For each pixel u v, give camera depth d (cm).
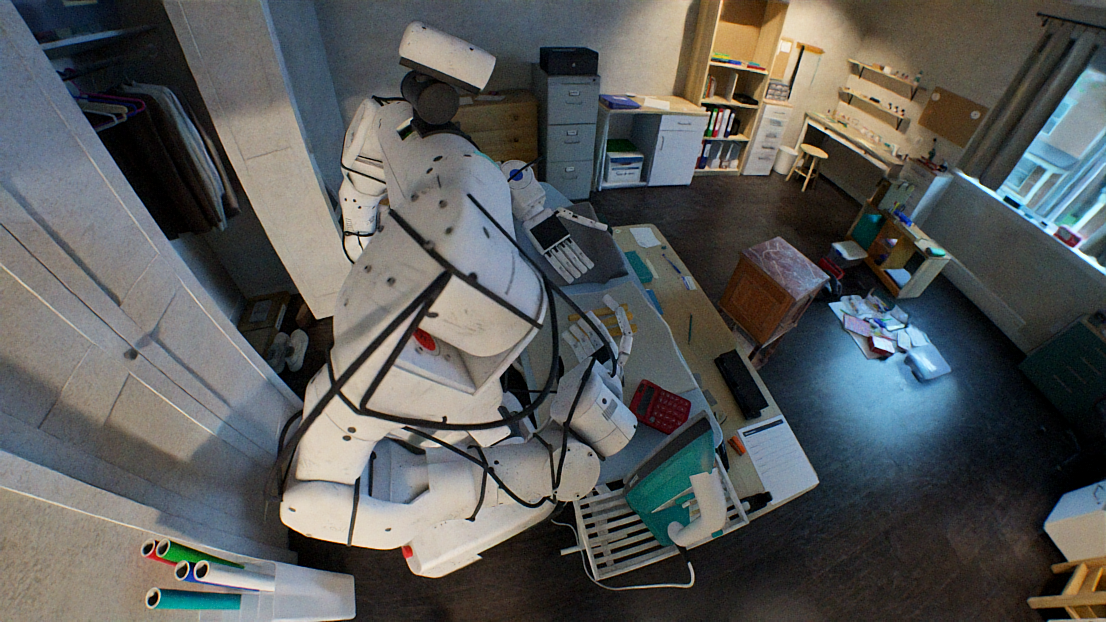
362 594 104.3
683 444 42.9
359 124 49.6
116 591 41.3
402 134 62.0
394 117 43.1
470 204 24.2
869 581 101.7
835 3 243.7
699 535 41.8
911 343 190.2
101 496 44.9
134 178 97.4
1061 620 63.8
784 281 123.6
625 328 57.7
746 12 245.9
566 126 245.5
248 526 93.5
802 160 387.3
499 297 25.9
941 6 188.6
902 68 245.0
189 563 49.8
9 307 35.6
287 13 148.1
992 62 167.9
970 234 222.2
